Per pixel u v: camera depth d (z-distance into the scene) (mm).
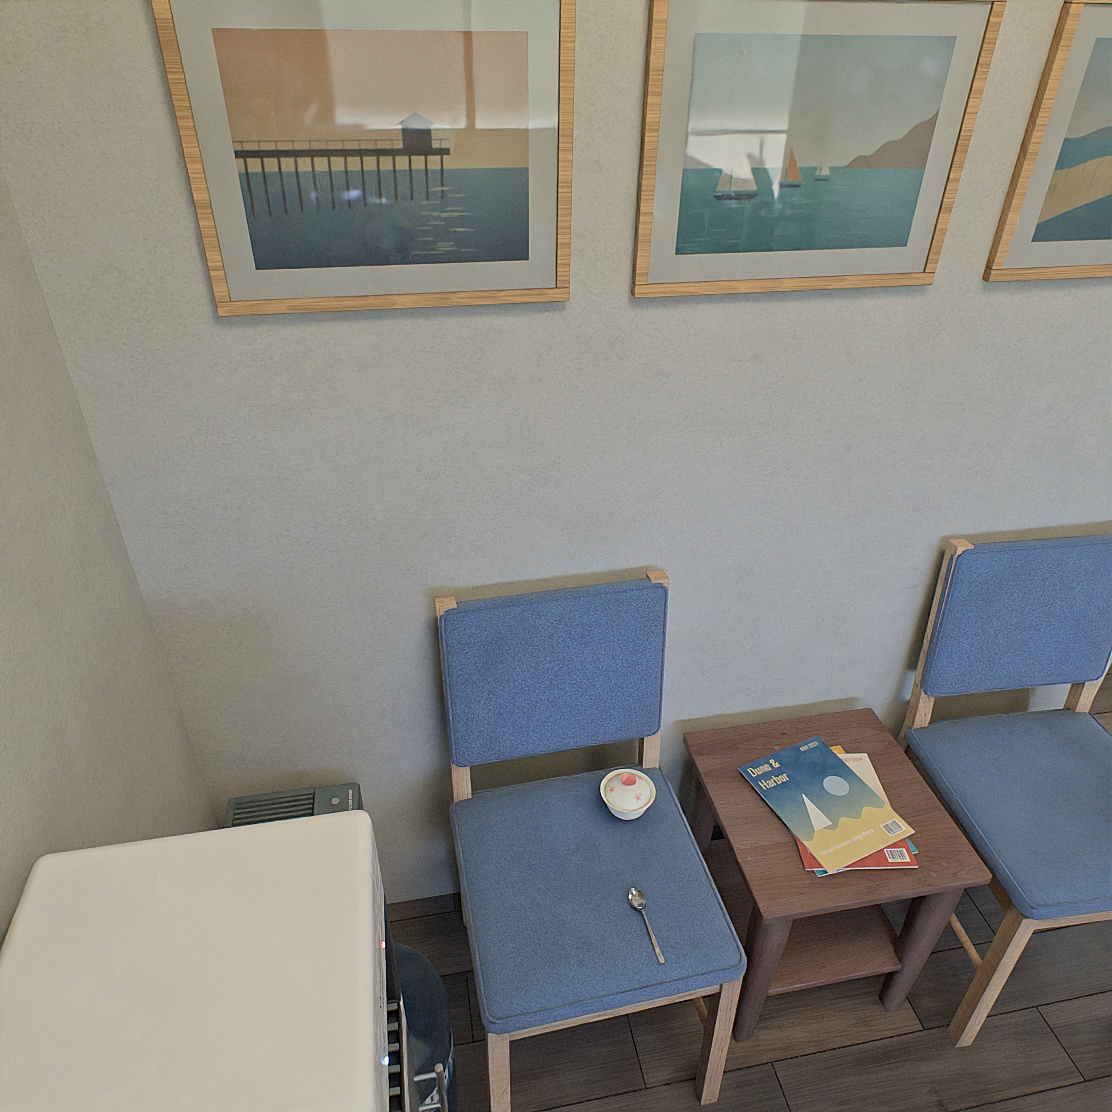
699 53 1094
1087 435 1599
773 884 1465
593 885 1482
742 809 1601
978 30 1145
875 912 1787
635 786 1565
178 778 1493
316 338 1216
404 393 1288
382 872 1908
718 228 1227
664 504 1497
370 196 1113
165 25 966
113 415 1220
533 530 1473
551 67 1070
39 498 1043
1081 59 1194
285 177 1081
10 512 964
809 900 1440
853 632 1773
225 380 1224
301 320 1197
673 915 1430
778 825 1571
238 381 1228
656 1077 1664
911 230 1287
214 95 1017
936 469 1573
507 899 1451
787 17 1091
